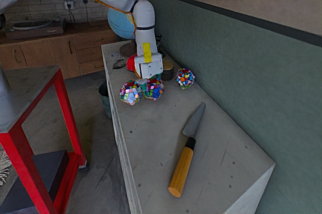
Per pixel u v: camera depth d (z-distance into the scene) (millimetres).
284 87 357
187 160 378
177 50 801
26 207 722
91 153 1228
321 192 323
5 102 585
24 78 714
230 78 502
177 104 564
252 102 441
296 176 363
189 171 376
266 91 398
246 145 437
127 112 526
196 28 625
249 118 458
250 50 421
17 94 623
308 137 329
